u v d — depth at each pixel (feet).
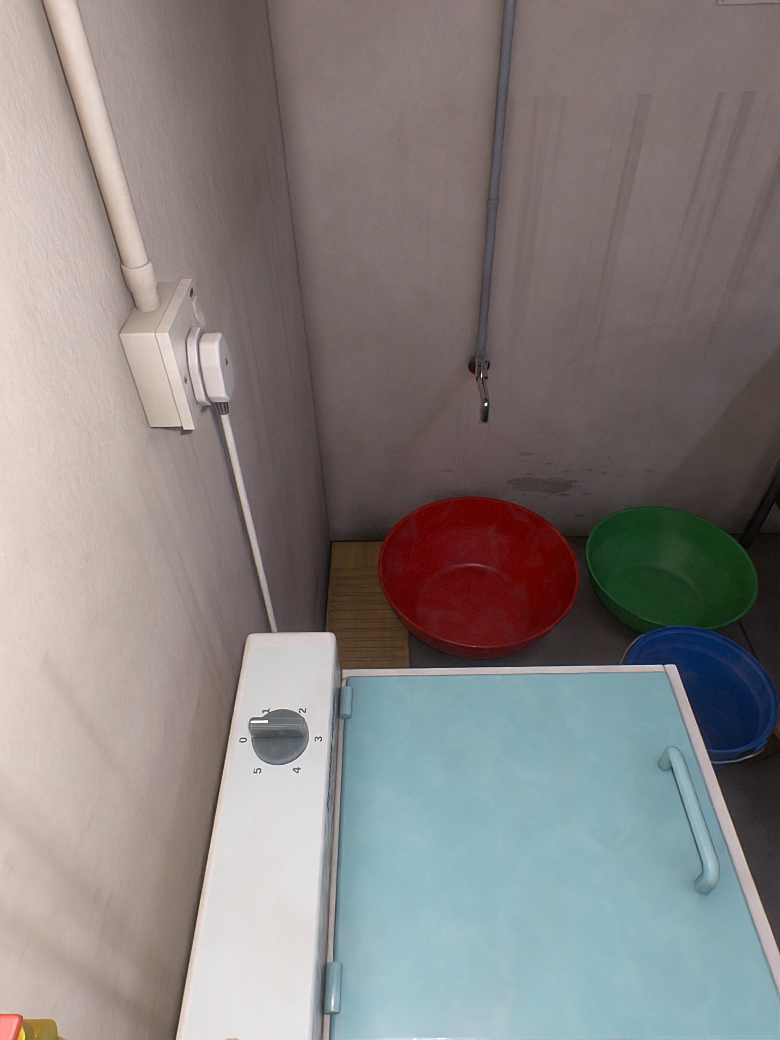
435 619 5.897
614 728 2.067
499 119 3.982
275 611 3.558
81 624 1.376
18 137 1.175
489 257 4.563
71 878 1.316
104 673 1.480
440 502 6.082
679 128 4.081
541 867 1.788
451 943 1.667
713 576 5.958
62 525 1.306
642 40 3.771
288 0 3.639
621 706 2.119
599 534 6.021
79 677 1.364
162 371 1.653
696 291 4.815
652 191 4.336
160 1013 1.781
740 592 5.638
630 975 1.612
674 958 1.635
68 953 1.299
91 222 1.456
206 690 2.260
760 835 4.559
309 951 1.502
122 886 1.554
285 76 3.885
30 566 1.189
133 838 1.623
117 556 1.560
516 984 1.604
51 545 1.263
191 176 2.195
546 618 5.638
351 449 5.816
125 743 1.586
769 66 3.860
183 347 1.690
